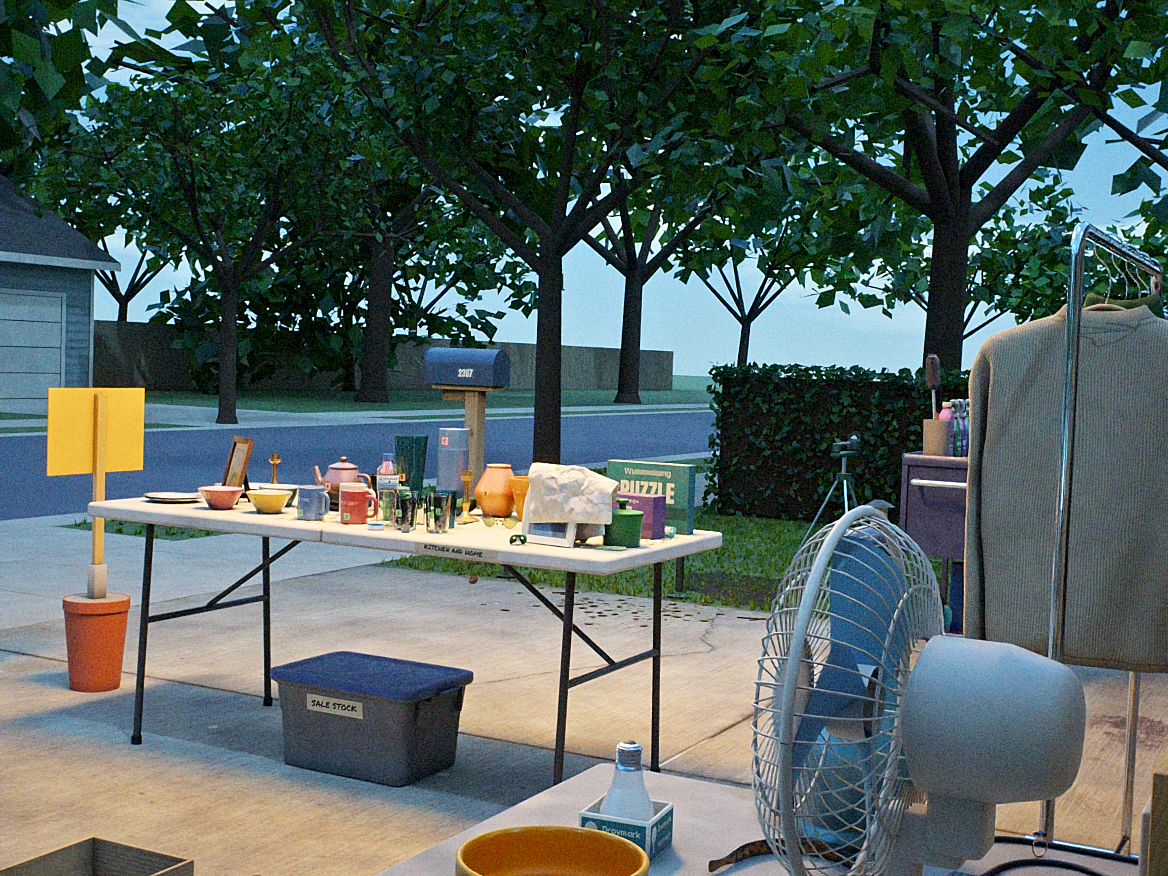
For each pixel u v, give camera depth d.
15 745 4.401
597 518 3.754
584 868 1.121
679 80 12.533
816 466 11.528
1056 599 2.446
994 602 2.808
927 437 5.819
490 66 14.103
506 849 1.116
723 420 11.923
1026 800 0.923
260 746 4.490
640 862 1.070
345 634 6.315
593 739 4.719
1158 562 2.671
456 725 4.334
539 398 14.270
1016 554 2.785
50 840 3.577
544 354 14.231
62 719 4.723
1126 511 2.702
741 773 4.389
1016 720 0.898
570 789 1.662
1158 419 2.670
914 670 0.942
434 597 7.362
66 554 8.378
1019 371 2.776
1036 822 4.014
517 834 1.121
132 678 5.338
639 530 3.851
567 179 13.793
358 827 3.760
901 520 5.820
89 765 4.222
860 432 11.384
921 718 0.920
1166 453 2.671
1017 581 2.786
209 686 5.259
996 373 2.794
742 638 6.563
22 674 5.337
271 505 4.290
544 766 4.386
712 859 1.444
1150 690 5.780
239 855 3.520
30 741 4.451
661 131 12.327
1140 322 2.677
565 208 13.941
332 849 3.587
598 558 3.629
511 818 1.549
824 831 1.490
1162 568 2.665
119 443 5.232
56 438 4.977
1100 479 2.713
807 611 0.893
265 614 4.967
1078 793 4.309
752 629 6.796
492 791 4.114
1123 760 4.702
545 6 13.390
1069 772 0.907
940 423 5.790
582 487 3.783
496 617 6.862
